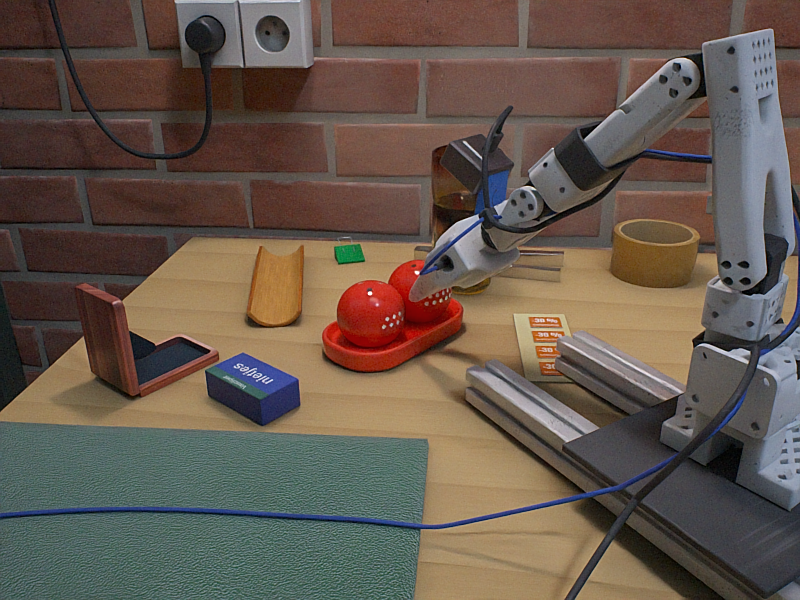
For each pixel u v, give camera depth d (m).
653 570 0.437
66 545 0.456
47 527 0.470
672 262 0.791
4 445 0.546
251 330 0.725
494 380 0.570
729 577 0.412
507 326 0.726
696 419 0.457
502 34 0.842
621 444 0.484
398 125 0.899
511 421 0.552
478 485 0.509
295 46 0.830
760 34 0.417
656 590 0.424
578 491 0.502
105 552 0.450
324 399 0.611
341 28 0.861
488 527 0.472
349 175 0.932
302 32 0.824
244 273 0.856
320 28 0.864
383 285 0.658
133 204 0.984
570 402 0.602
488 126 0.886
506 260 0.598
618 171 0.503
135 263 1.022
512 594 0.422
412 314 0.692
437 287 0.602
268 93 0.901
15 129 0.961
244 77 0.897
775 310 0.464
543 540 0.461
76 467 0.521
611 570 0.438
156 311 0.767
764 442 0.424
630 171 0.886
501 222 0.546
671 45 0.824
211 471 0.515
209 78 0.837
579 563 0.443
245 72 0.895
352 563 0.435
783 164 0.450
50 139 0.961
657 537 0.446
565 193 0.504
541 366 0.649
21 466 0.523
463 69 0.861
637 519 0.457
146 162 0.958
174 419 0.587
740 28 0.810
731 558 0.392
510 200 0.535
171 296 0.801
